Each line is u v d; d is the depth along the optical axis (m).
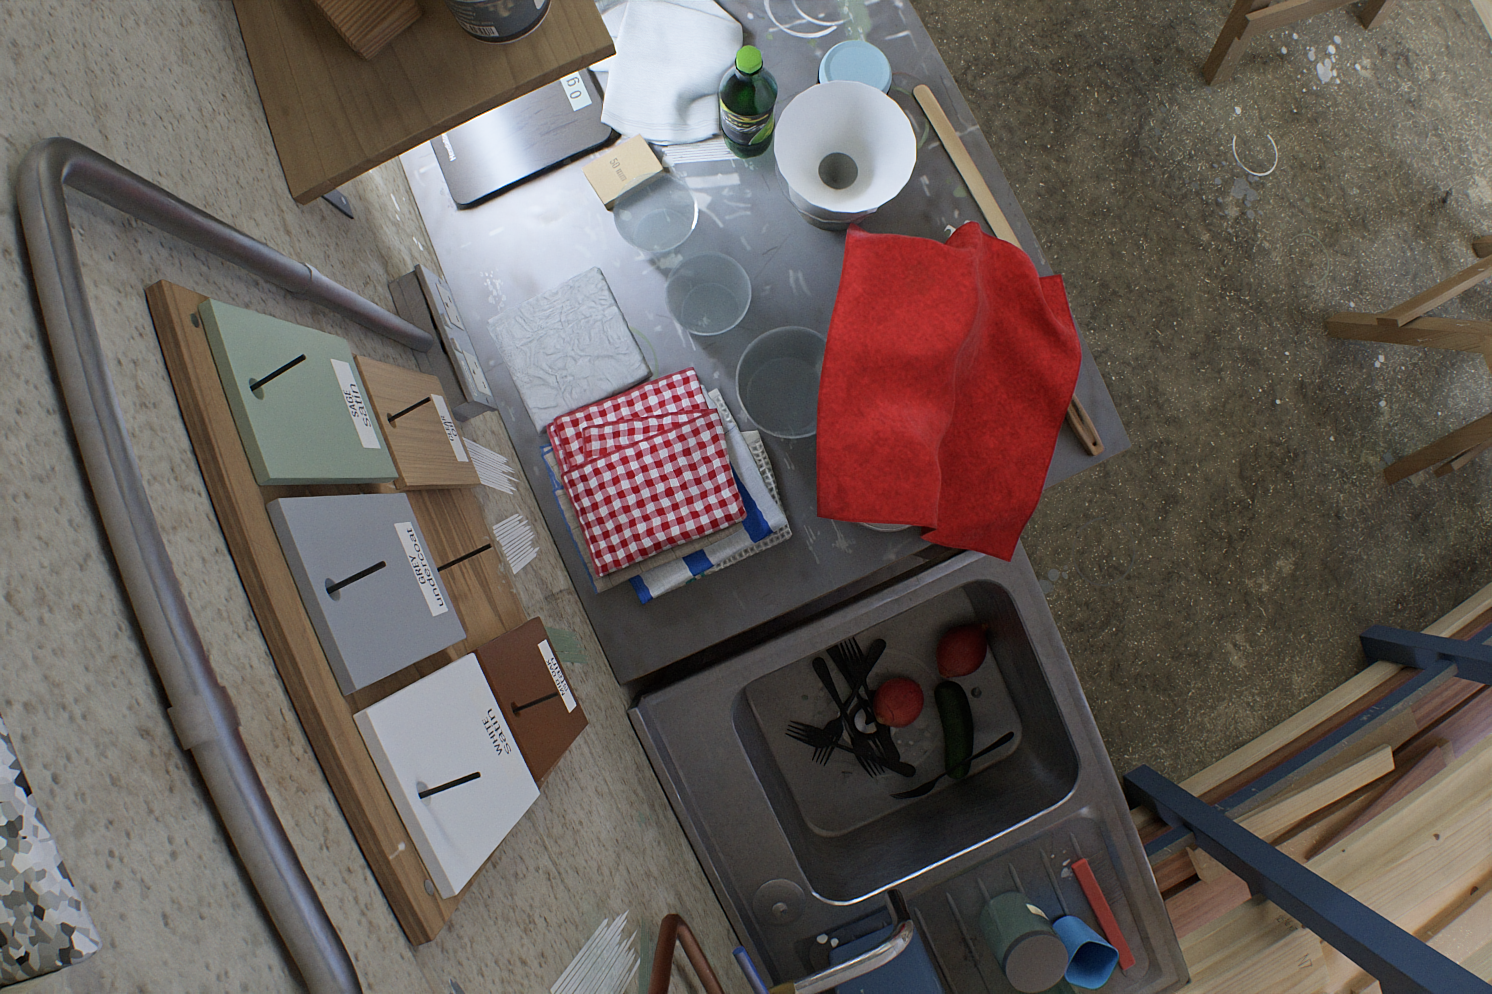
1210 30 2.010
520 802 0.513
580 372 1.075
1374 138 1.999
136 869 0.237
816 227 1.090
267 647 0.378
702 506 1.036
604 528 1.046
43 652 0.240
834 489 0.946
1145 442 1.961
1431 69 2.011
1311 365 1.970
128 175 0.362
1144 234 1.983
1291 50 2.009
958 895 1.085
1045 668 1.093
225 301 0.473
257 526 0.391
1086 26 2.008
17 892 0.188
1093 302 1.975
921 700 1.237
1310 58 2.007
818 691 1.292
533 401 1.076
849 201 0.978
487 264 1.087
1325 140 1.998
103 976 0.202
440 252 1.088
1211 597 1.945
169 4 0.522
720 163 1.093
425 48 0.651
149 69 0.464
